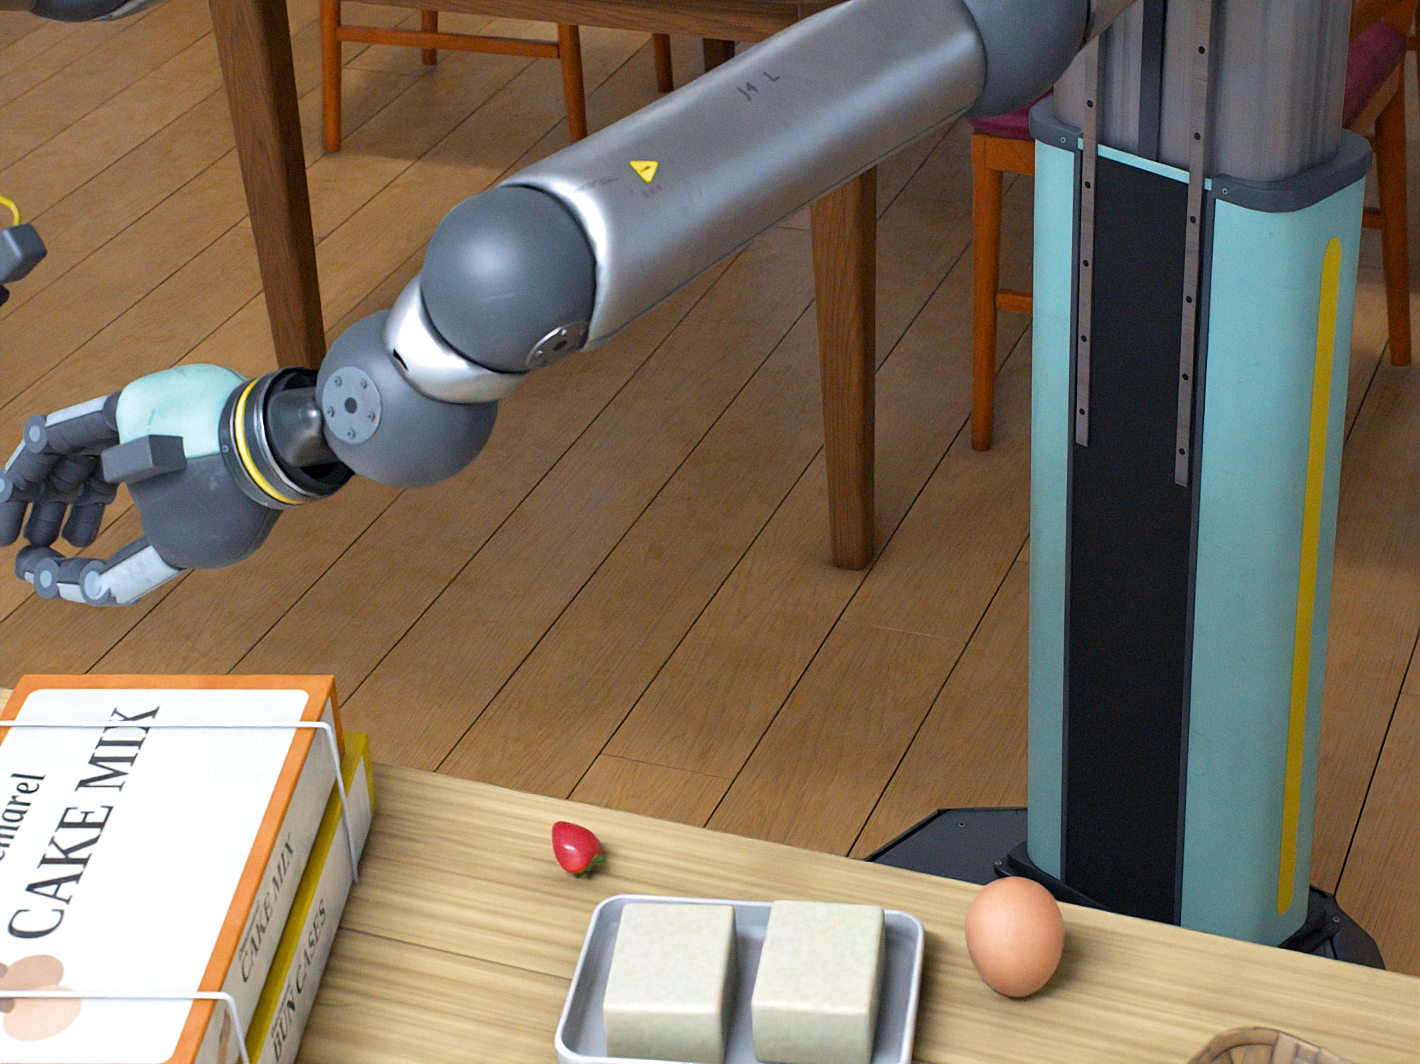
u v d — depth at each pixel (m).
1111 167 1.872
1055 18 1.212
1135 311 1.909
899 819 2.757
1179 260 1.860
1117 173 1.870
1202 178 1.813
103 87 4.609
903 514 3.275
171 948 1.153
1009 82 1.221
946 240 3.932
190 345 3.762
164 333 3.798
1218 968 1.251
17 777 1.266
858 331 2.996
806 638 3.053
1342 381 1.908
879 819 2.759
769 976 1.201
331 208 4.138
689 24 2.908
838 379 3.037
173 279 3.948
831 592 3.133
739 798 2.802
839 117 1.160
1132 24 1.816
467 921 1.307
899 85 1.178
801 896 1.310
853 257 2.947
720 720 2.924
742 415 3.510
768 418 3.500
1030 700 2.171
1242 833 2.059
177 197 4.201
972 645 3.023
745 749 2.875
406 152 4.311
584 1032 1.227
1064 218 1.924
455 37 4.118
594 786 2.832
